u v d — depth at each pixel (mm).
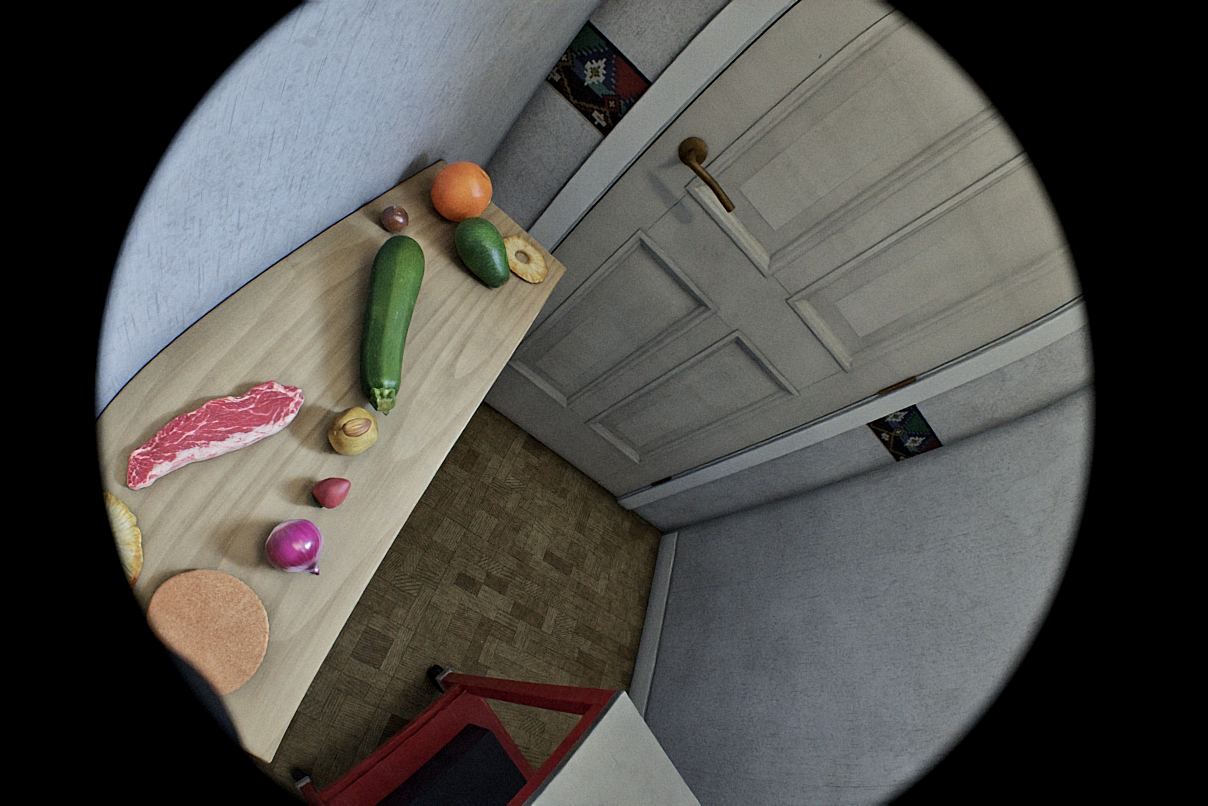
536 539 1368
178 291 268
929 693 744
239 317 340
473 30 372
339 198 408
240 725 230
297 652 275
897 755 707
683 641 1326
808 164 721
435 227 529
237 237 296
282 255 384
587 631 1342
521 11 422
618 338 1114
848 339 947
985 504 887
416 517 1161
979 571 815
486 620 1161
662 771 536
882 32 542
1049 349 790
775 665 1050
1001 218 669
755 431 1212
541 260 629
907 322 877
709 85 683
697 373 1133
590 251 958
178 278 258
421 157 522
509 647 1168
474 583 1185
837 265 830
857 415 1056
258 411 316
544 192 886
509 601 1226
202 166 207
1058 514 733
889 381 978
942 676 746
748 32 593
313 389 359
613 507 1632
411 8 266
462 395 454
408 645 1011
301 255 399
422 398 424
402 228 475
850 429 1094
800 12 561
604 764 493
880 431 1086
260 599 275
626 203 861
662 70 675
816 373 1022
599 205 878
